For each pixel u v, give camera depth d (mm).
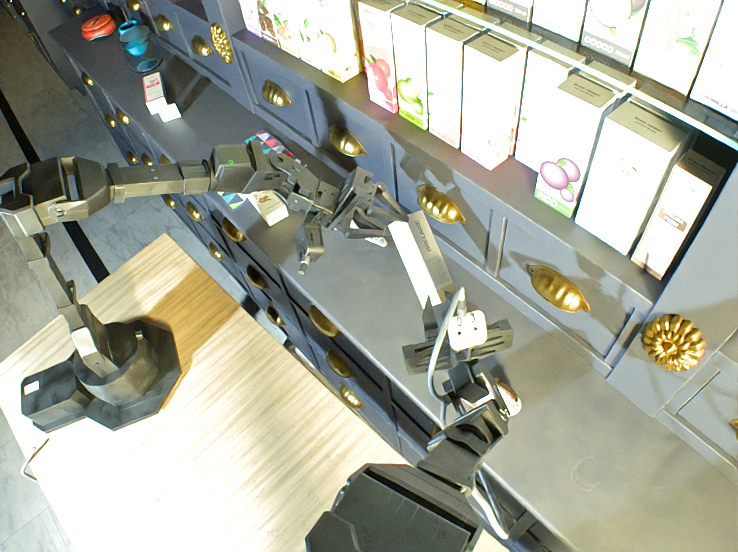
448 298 764
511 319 898
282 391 856
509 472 749
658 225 597
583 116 592
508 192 763
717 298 532
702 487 693
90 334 747
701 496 686
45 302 2038
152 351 901
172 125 1341
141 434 833
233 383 873
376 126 900
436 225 975
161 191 657
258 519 737
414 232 803
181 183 665
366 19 787
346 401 1444
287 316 1497
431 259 806
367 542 326
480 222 852
